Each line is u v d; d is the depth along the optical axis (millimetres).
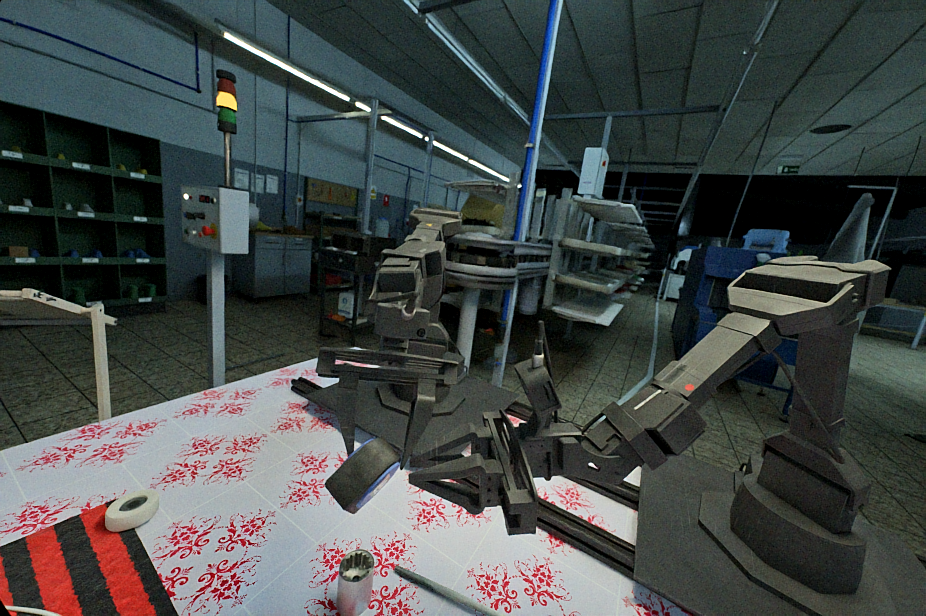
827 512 458
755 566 471
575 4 3455
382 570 438
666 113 3758
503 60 4705
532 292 2719
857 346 6804
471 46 4454
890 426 3085
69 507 474
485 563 465
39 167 2804
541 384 326
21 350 2392
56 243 2804
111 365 2329
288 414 743
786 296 375
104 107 3171
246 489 534
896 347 7294
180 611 372
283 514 498
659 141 7130
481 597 422
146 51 3330
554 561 482
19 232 2885
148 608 368
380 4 3847
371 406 754
